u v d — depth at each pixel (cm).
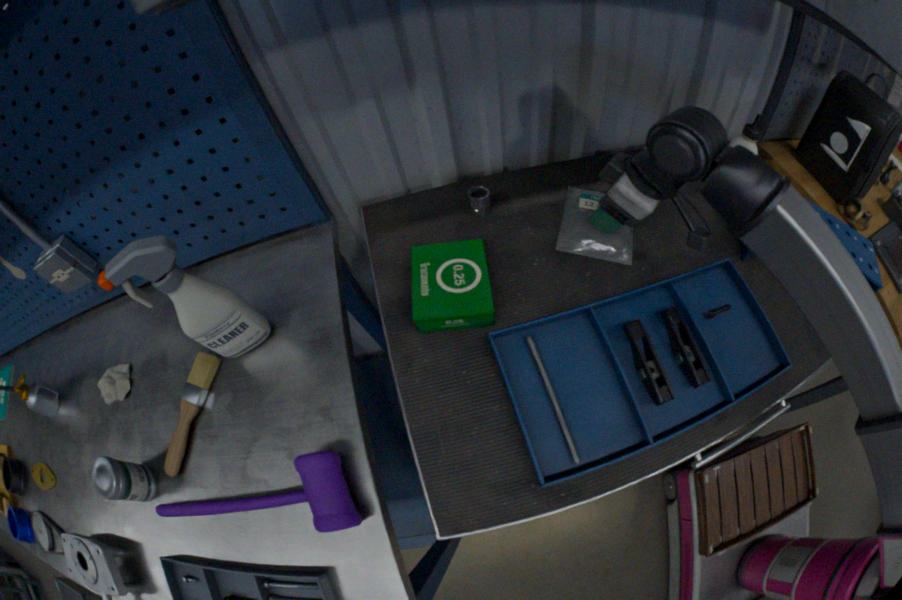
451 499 32.4
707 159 23.7
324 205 55.7
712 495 66.7
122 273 26.8
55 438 40.4
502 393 38.3
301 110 41.7
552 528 92.6
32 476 34.4
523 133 54.3
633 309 40.6
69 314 55.2
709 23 32.5
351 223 64.2
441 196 56.9
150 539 29.8
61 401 45.5
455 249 44.7
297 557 29.4
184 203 44.2
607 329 39.9
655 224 47.7
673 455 30.2
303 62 35.9
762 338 34.3
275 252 56.0
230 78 30.7
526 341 40.9
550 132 54.3
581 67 43.0
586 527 90.3
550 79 44.5
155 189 40.0
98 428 41.3
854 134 29.8
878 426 12.3
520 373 38.9
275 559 29.2
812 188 46.7
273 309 49.5
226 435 39.3
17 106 17.0
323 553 29.7
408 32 33.9
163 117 31.4
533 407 36.4
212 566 26.7
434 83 41.5
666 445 31.1
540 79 44.3
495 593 80.9
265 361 44.9
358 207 61.3
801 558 27.4
